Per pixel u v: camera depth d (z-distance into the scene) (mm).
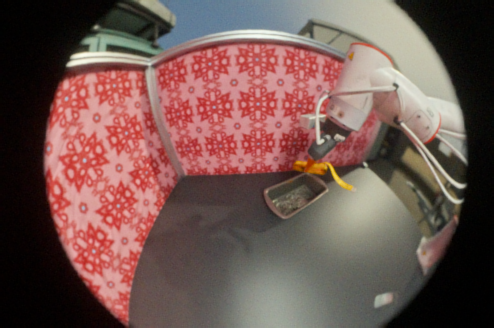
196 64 239
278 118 379
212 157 459
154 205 282
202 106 331
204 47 207
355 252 160
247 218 318
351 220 256
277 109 359
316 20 436
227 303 98
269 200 308
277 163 500
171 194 385
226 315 68
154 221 257
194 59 227
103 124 89
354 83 87
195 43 177
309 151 181
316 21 456
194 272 155
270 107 354
